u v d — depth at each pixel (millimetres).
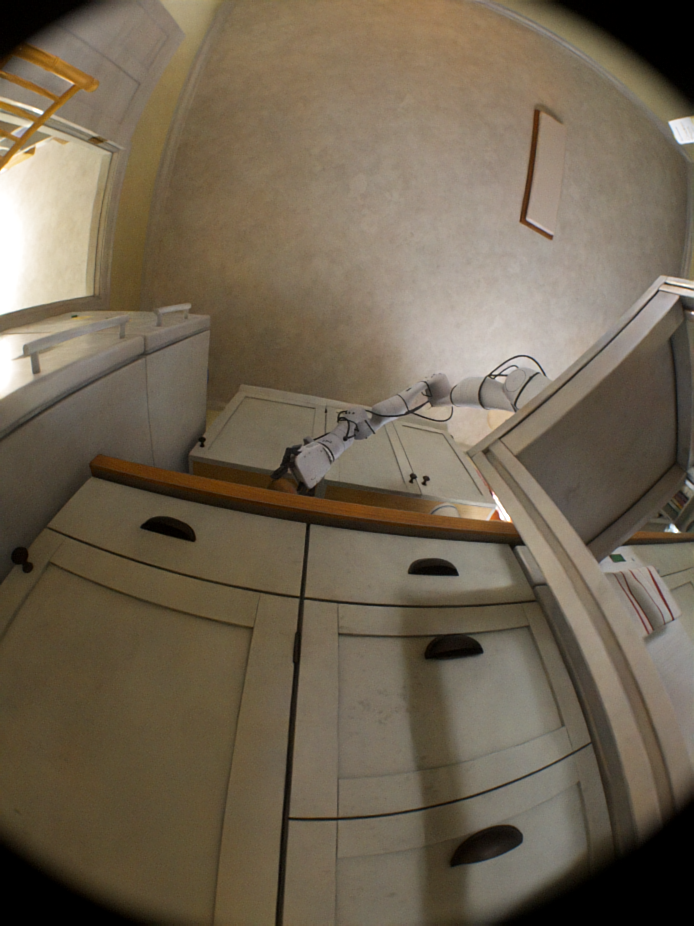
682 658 228
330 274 1766
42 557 318
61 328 701
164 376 850
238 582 402
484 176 1284
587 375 236
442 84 875
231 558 436
